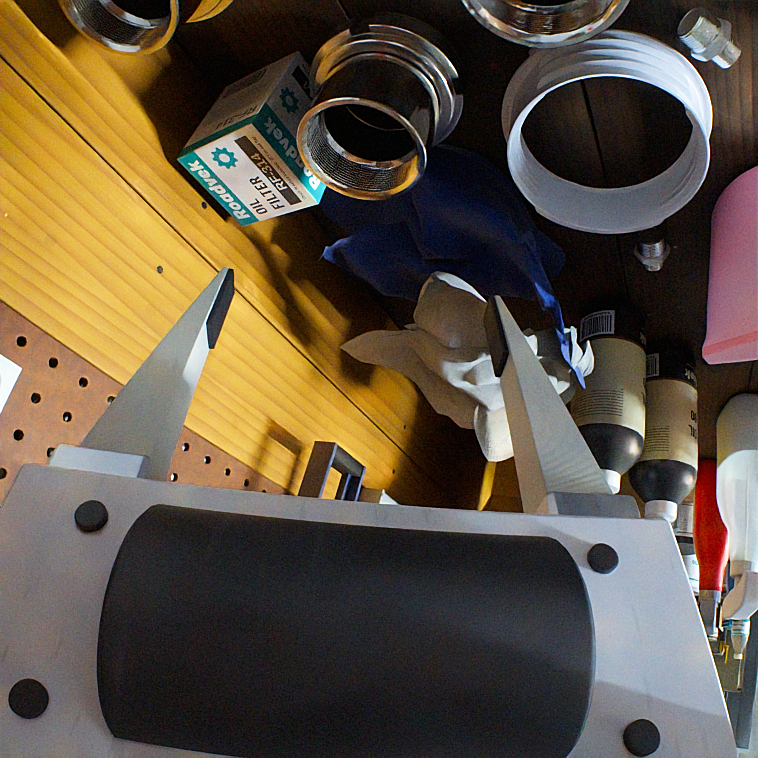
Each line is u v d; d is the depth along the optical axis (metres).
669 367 0.567
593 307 0.556
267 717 0.063
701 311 0.527
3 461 0.288
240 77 0.417
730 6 0.262
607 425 0.485
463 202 0.428
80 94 0.323
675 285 0.507
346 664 0.065
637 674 0.080
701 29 0.263
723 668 2.166
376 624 0.067
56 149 0.312
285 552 0.074
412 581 0.072
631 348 0.519
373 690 0.064
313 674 0.064
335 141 0.369
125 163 0.360
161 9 0.305
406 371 0.526
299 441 0.536
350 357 0.616
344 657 0.065
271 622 0.066
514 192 0.437
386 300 0.667
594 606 0.090
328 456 0.472
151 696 0.062
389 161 0.374
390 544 0.079
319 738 0.064
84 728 0.066
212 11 0.324
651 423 0.549
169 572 0.069
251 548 0.074
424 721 0.064
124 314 0.366
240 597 0.068
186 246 0.414
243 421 0.470
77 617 0.078
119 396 0.137
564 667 0.067
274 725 0.063
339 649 0.065
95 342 0.346
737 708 4.146
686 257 0.469
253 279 0.481
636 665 0.082
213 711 0.063
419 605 0.070
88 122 0.331
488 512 0.103
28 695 0.066
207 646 0.064
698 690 0.078
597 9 0.222
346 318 0.609
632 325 0.531
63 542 0.087
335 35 0.327
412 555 0.077
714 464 0.802
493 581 0.073
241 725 0.063
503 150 0.427
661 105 0.345
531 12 0.247
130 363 0.371
